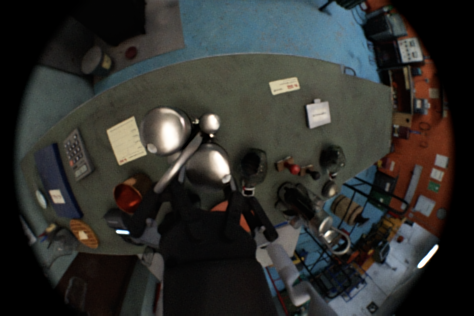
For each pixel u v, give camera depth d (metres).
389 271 1.802
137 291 0.801
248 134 0.363
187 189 0.369
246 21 0.977
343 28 1.139
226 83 0.313
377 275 2.018
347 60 1.320
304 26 1.077
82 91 0.669
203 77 0.297
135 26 0.635
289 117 0.374
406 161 1.554
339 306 1.868
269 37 1.077
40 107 0.255
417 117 1.085
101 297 0.452
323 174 0.471
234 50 1.068
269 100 0.348
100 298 0.434
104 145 0.278
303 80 0.349
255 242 0.104
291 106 0.365
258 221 0.130
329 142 0.435
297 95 0.359
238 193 0.149
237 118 0.344
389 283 1.435
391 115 0.552
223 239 0.095
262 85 0.332
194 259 0.074
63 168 0.241
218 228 0.104
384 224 3.651
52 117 0.377
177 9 0.786
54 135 0.204
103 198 0.314
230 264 0.059
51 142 0.204
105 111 0.255
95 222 0.324
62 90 0.432
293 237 0.627
